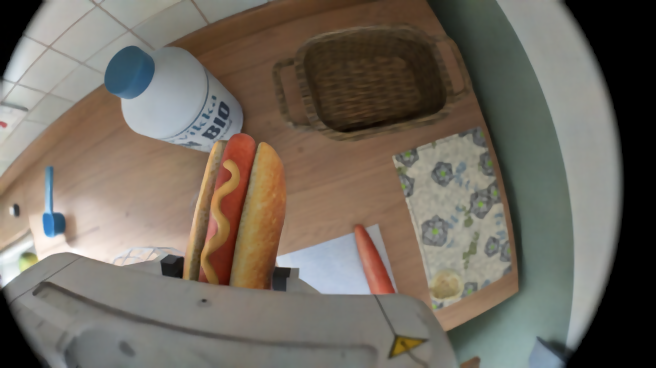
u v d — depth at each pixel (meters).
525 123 0.356
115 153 0.471
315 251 0.453
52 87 0.313
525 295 0.447
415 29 0.354
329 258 0.452
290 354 0.081
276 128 0.455
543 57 0.254
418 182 0.440
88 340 0.058
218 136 0.381
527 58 0.289
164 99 0.244
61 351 0.052
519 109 0.360
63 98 0.365
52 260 0.105
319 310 0.105
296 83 0.453
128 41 0.332
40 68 0.252
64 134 0.468
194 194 0.462
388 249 0.447
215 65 0.460
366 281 0.449
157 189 0.466
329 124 0.443
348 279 0.450
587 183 0.238
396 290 0.446
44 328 0.056
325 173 0.452
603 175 0.201
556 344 0.313
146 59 0.207
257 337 0.085
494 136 0.465
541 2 0.201
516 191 0.438
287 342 0.084
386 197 0.447
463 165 0.436
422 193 0.440
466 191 0.436
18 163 0.432
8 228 0.500
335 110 0.445
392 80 0.440
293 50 0.453
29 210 0.490
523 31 0.269
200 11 0.348
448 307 0.441
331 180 0.451
